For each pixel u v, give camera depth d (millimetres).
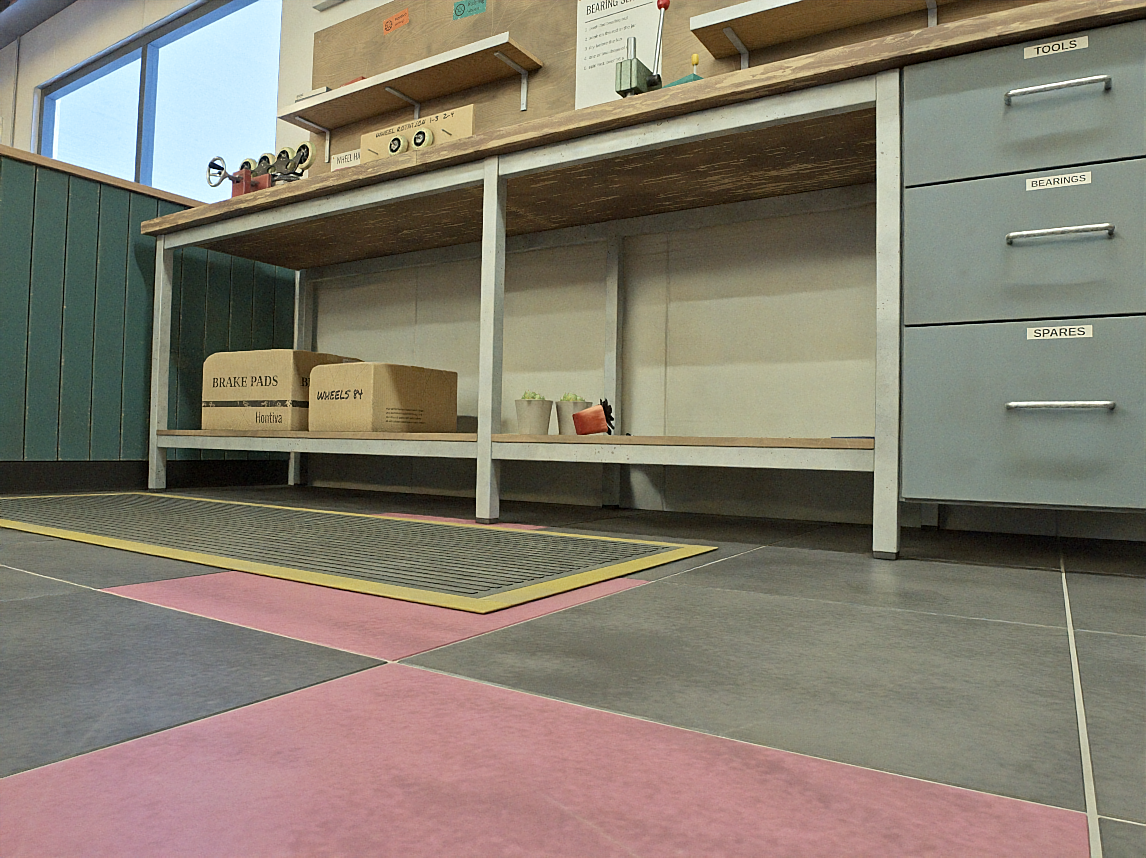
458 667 642
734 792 416
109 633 715
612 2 2382
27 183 2315
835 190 1969
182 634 721
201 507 1971
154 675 593
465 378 2687
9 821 357
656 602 930
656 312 2306
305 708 532
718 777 435
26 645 662
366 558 1196
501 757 458
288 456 3160
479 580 1021
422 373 2303
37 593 882
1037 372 1204
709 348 2214
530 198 2124
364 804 392
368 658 661
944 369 1277
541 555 1264
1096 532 1706
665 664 664
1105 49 1160
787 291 2098
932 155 1293
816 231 2059
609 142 1646
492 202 1803
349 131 3001
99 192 2503
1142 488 1126
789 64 1396
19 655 631
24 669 594
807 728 515
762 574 1153
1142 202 1133
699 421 2225
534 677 619
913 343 1304
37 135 4597
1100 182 1162
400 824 372
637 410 2331
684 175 1915
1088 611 906
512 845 356
